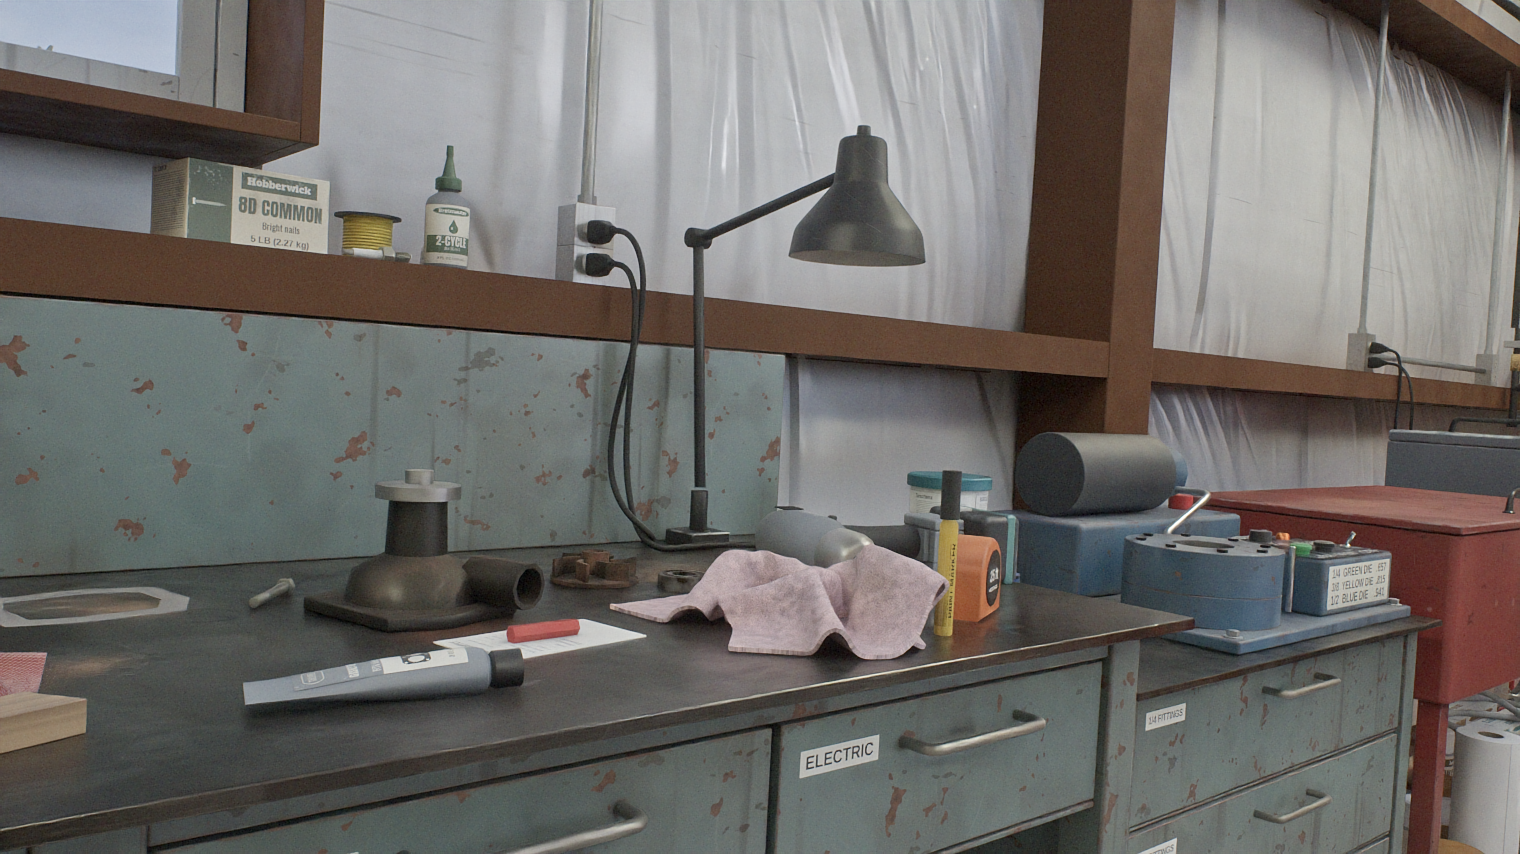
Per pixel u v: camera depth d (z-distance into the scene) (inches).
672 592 44.65
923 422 84.37
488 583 37.72
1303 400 124.80
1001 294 90.13
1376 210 131.56
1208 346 111.22
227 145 48.13
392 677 27.85
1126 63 83.77
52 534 41.49
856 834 36.14
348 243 52.34
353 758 23.98
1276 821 58.21
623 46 65.24
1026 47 88.48
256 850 24.26
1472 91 150.63
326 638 34.27
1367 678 67.21
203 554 44.82
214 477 44.91
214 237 46.58
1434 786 74.07
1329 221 123.34
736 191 71.51
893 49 79.29
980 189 85.90
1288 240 118.12
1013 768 41.22
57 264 41.34
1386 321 135.53
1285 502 84.24
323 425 47.51
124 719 25.73
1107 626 42.46
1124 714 45.15
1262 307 116.10
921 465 84.22
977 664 36.51
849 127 77.28
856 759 35.90
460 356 51.24
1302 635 61.46
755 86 71.65
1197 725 54.74
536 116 62.15
